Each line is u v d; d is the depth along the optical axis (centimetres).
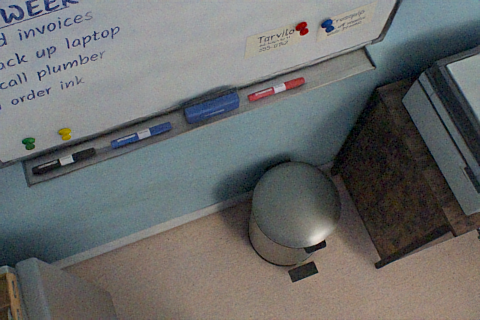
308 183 164.7
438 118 127.2
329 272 199.2
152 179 150.3
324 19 100.5
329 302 195.2
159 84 99.9
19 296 115.4
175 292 196.1
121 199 156.1
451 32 132.9
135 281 197.4
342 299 195.7
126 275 198.2
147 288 196.5
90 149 106.8
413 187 145.3
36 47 76.9
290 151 174.8
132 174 141.0
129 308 193.9
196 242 202.9
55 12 71.7
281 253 175.4
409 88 144.4
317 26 102.0
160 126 108.6
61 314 121.7
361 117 162.4
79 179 130.8
